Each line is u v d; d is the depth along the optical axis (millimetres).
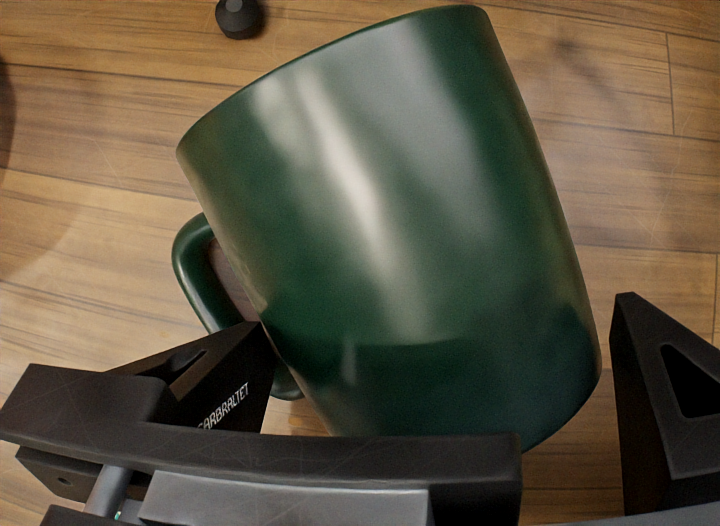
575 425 153
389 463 63
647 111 180
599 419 152
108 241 186
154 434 75
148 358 110
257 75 198
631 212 171
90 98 202
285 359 121
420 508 58
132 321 177
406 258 98
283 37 201
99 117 199
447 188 100
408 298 98
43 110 202
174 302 178
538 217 106
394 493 61
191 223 164
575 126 181
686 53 184
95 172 193
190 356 113
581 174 176
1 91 207
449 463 61
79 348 176
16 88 206
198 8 208
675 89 181
